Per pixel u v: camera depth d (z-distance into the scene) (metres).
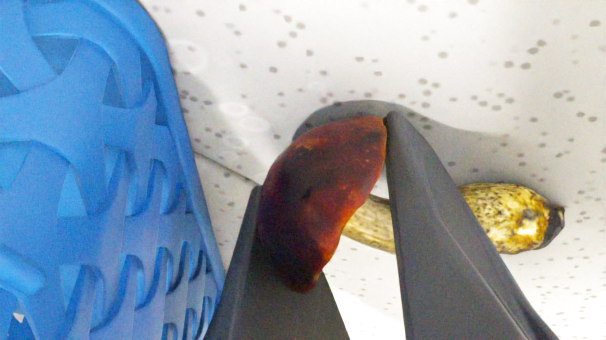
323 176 0.100
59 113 0.085
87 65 0.093
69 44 0.106
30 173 0.079
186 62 0.114
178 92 0.122
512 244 0.120
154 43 0.106
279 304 0.118
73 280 0.209
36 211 0.078
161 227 0.125
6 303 0.072
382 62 0.106
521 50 0.098
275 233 0.103
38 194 0.079
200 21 0.105
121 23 0.099
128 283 0.107
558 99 0.106
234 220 0.164
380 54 0.104
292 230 0.100
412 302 0.083
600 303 0.170
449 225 0.101
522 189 0.123
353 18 0.099
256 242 0.119
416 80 0.108
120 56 0.099
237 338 0.106
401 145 0.104
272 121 0.125
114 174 0.098
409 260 0.088
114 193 0.095
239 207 0.158
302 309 0.122
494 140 0.118
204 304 0.178
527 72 0.102
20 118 0.082
